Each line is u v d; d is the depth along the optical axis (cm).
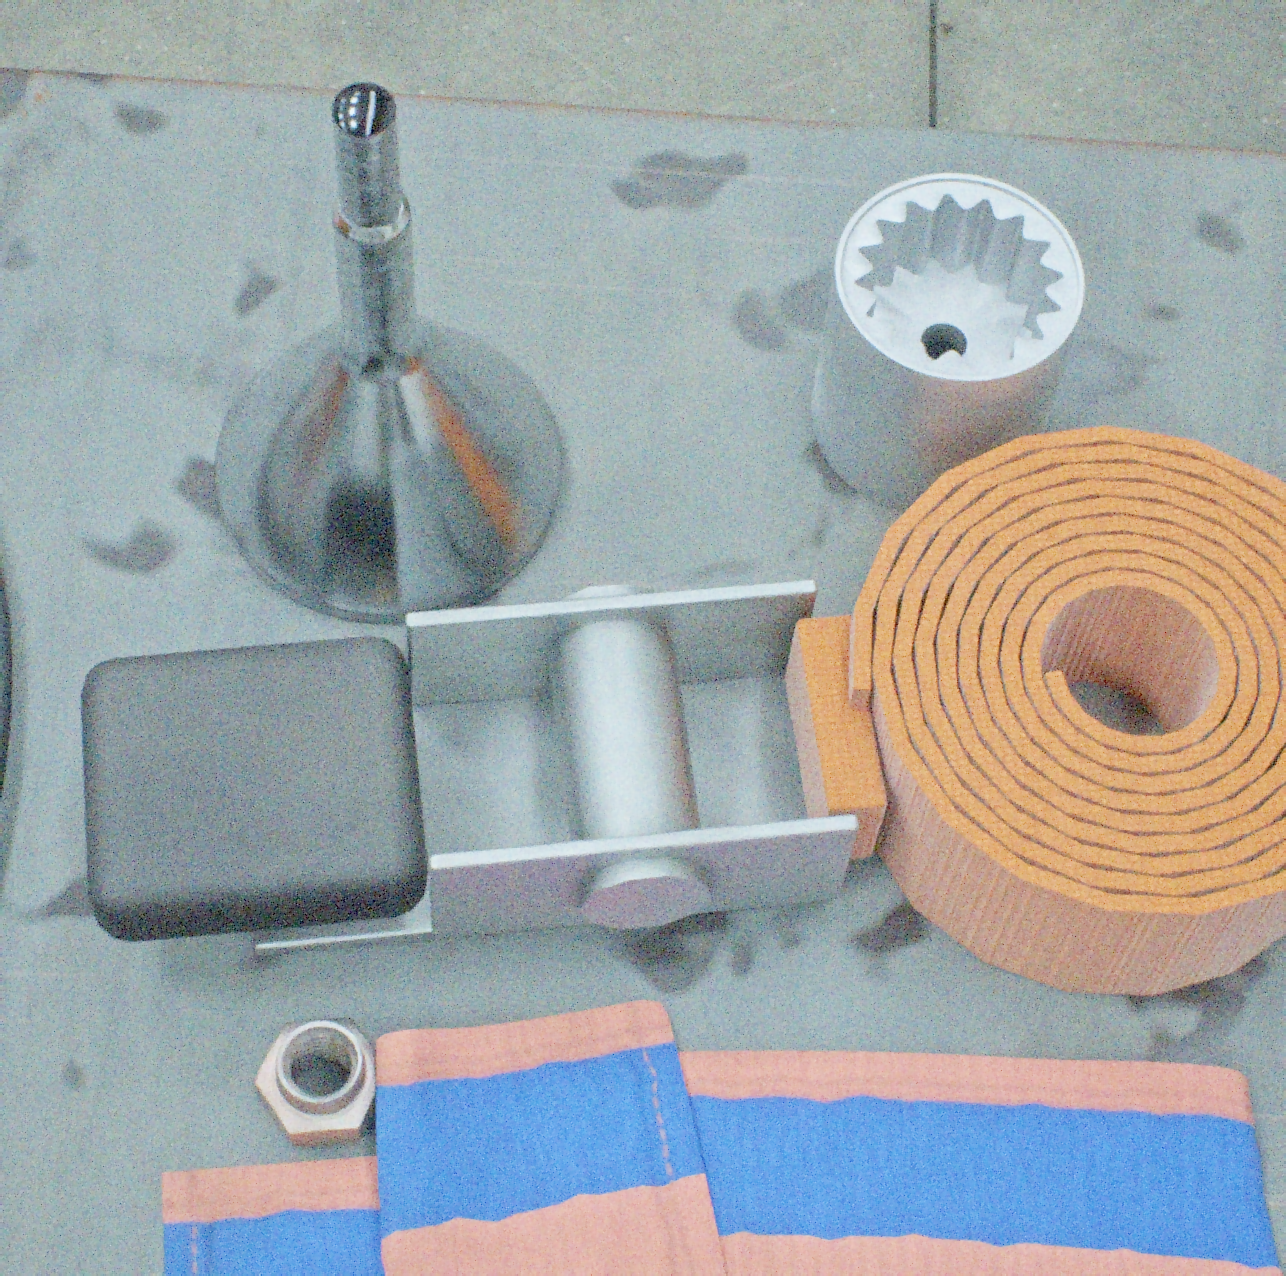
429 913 47.9
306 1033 45.9
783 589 47.8
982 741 46.5
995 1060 47.4
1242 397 54.1
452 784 49.1
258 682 46.9
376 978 47.9
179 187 55.3
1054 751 46.3
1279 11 156.1
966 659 47.0
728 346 54.1
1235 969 48.5
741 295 54.7
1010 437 50.7
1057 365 49.7
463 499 50.0
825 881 47.6
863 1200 46.2
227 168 55.6
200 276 54.4
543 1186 45.9
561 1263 45.4
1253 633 47.5
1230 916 45.7
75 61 150.9
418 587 50.5
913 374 48.7
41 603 50.9
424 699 49.5
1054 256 49.9
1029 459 48.9
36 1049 47.0
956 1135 46.8
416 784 46.6
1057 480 48.7
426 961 48.0
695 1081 47.1
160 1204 45.9
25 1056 47.0
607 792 46.4
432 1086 45.9
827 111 151.5
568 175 55.9
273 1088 45.9
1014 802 45.9
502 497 50.6
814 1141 46.6
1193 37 155.0
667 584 51.6
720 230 55.4
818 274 55.0
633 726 46.8
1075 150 56.7
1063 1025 48.0
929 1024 47.9
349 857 45.5
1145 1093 46.8
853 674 46.8
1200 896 45.6
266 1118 46.6
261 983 47.7
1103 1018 48.1
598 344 54.0
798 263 55.1
